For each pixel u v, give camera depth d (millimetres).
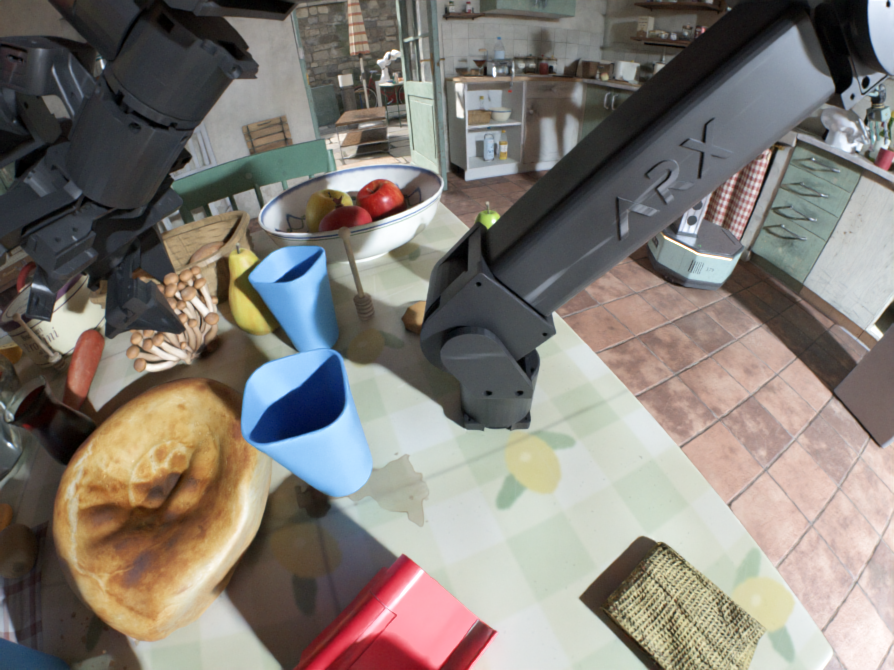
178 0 72
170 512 200
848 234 1203
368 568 201
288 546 210
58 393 314
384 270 453
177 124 122
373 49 6018
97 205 133
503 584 192
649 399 1189
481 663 159
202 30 97
